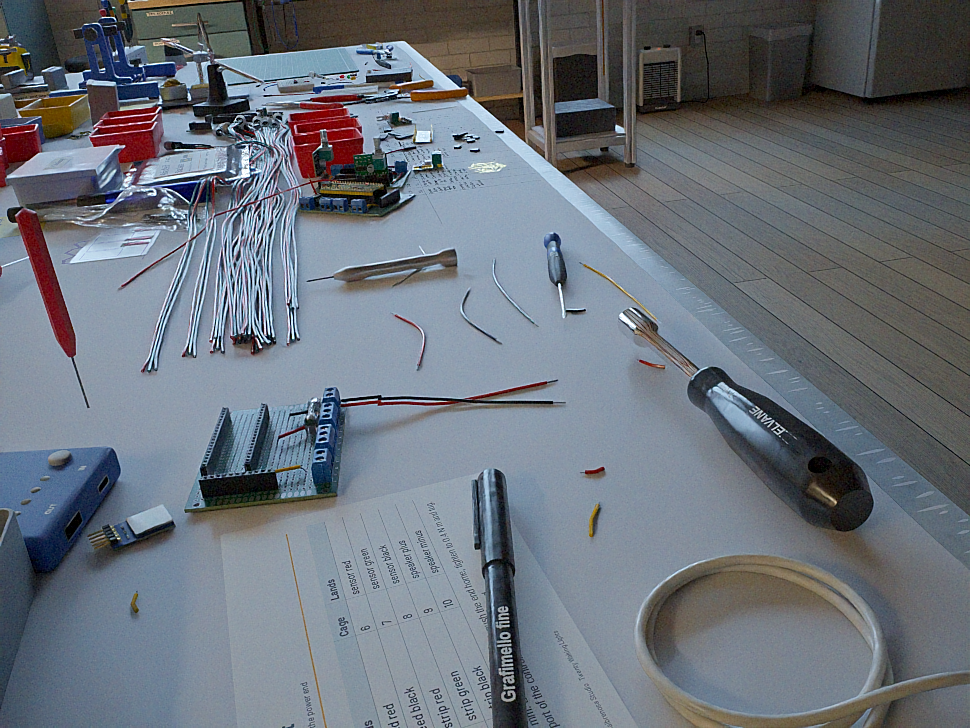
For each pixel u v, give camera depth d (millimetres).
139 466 389
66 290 608
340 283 581
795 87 4904
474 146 927
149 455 397
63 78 1548
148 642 288
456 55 4781
